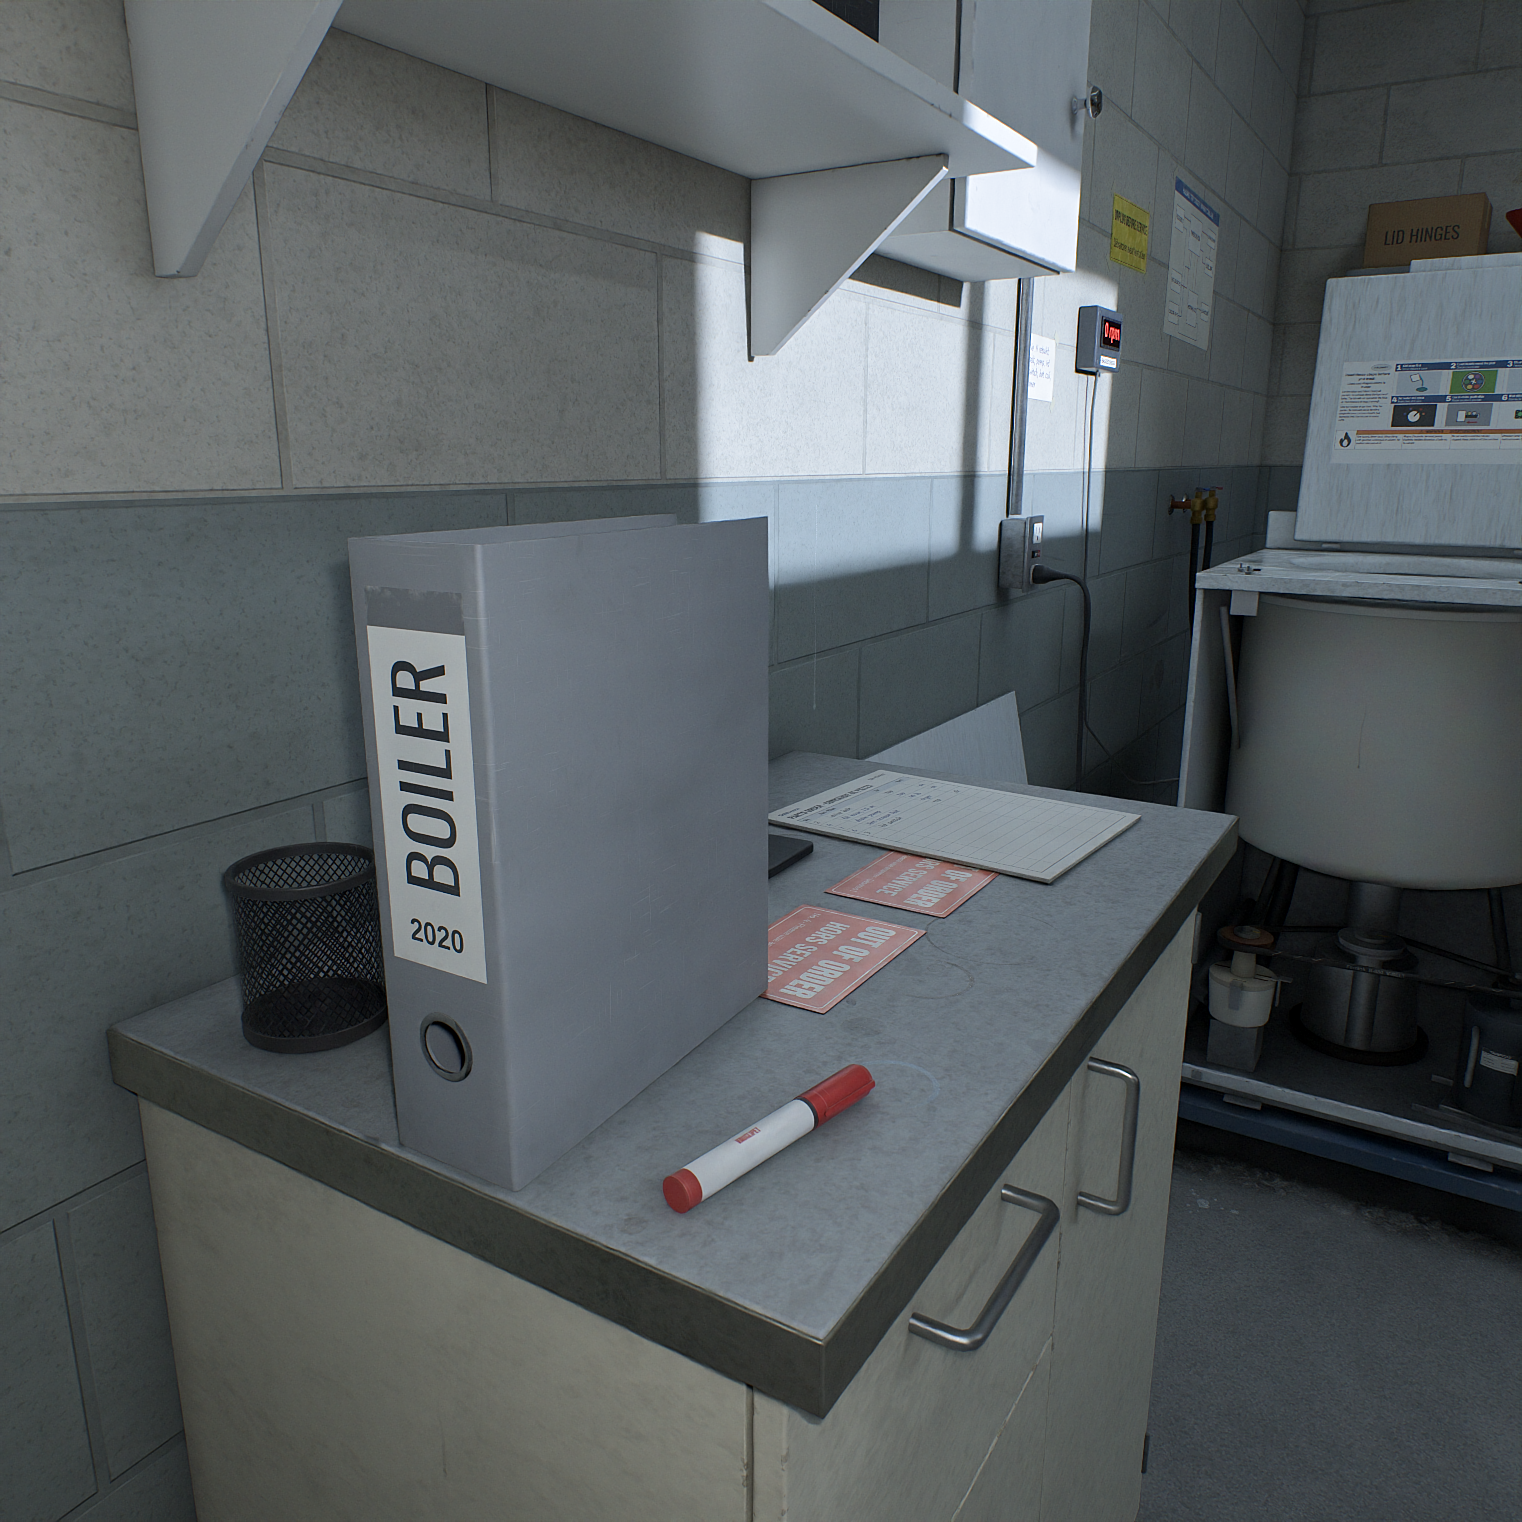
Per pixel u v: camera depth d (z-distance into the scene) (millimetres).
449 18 718
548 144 907
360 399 792
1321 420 2305
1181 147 2390
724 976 689
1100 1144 914
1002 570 1826
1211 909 2359
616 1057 598
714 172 1089
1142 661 2664
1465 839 1871
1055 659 2130
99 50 624
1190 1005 2300
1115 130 2031
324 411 769
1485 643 1796
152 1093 680
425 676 497
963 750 1755
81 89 619
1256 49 2828
